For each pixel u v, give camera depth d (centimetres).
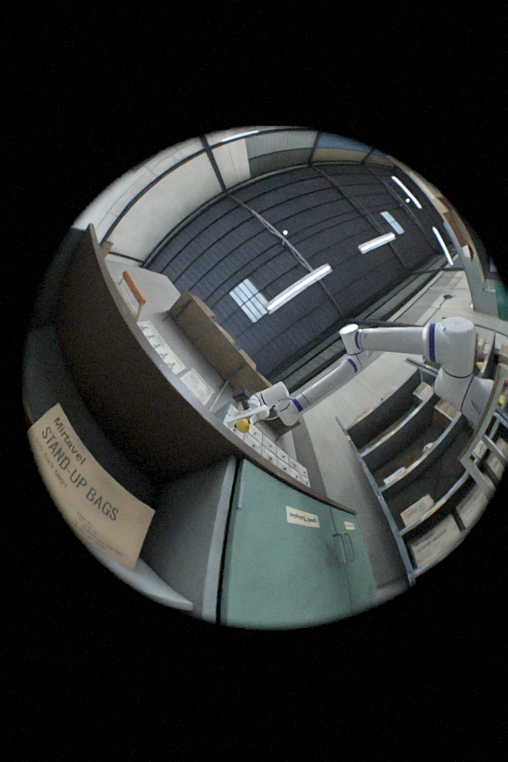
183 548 11.8
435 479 55.6
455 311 122.6
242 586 6.2
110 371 24.1
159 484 43.7
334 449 180.0
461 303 108.1
